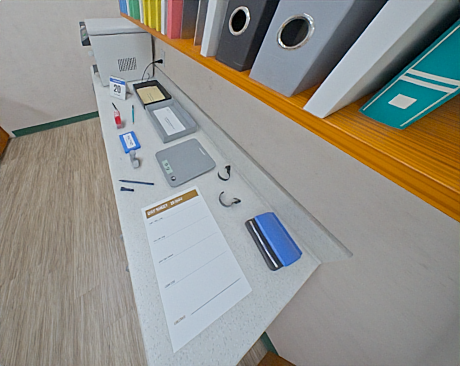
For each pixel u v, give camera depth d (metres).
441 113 0.157
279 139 0.438
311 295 0.478
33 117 1.785
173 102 0.932
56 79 1.656
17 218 1.191
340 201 0.346
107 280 0.955
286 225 0.470
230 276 0.382
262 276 0.385
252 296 0.359
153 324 0.323
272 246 0.377
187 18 0.340
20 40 1.345
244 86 0.212
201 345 0.306
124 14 0.710
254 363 0.758
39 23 1.335
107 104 0.931
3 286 0.921
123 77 1.116
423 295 0.272
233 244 0.432
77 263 1.009
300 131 0.383
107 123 0.800
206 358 0.296
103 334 0.806
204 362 0.292
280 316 0.639
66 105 1.875
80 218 1.206
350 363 0.423
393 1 0.095
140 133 0.753
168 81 1.015
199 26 0.302
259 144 0.506
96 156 1.656
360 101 0.170
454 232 0.228
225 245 0.429
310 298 0.484
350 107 0.160
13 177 1.443
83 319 0.840
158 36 0.429
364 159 0.124
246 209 0.503
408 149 0.117
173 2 0.315
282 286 0.373
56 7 1.323
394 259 0.292
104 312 0.861
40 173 1.483
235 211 0.498
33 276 0.957
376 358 0.363
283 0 0.152
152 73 1.207
